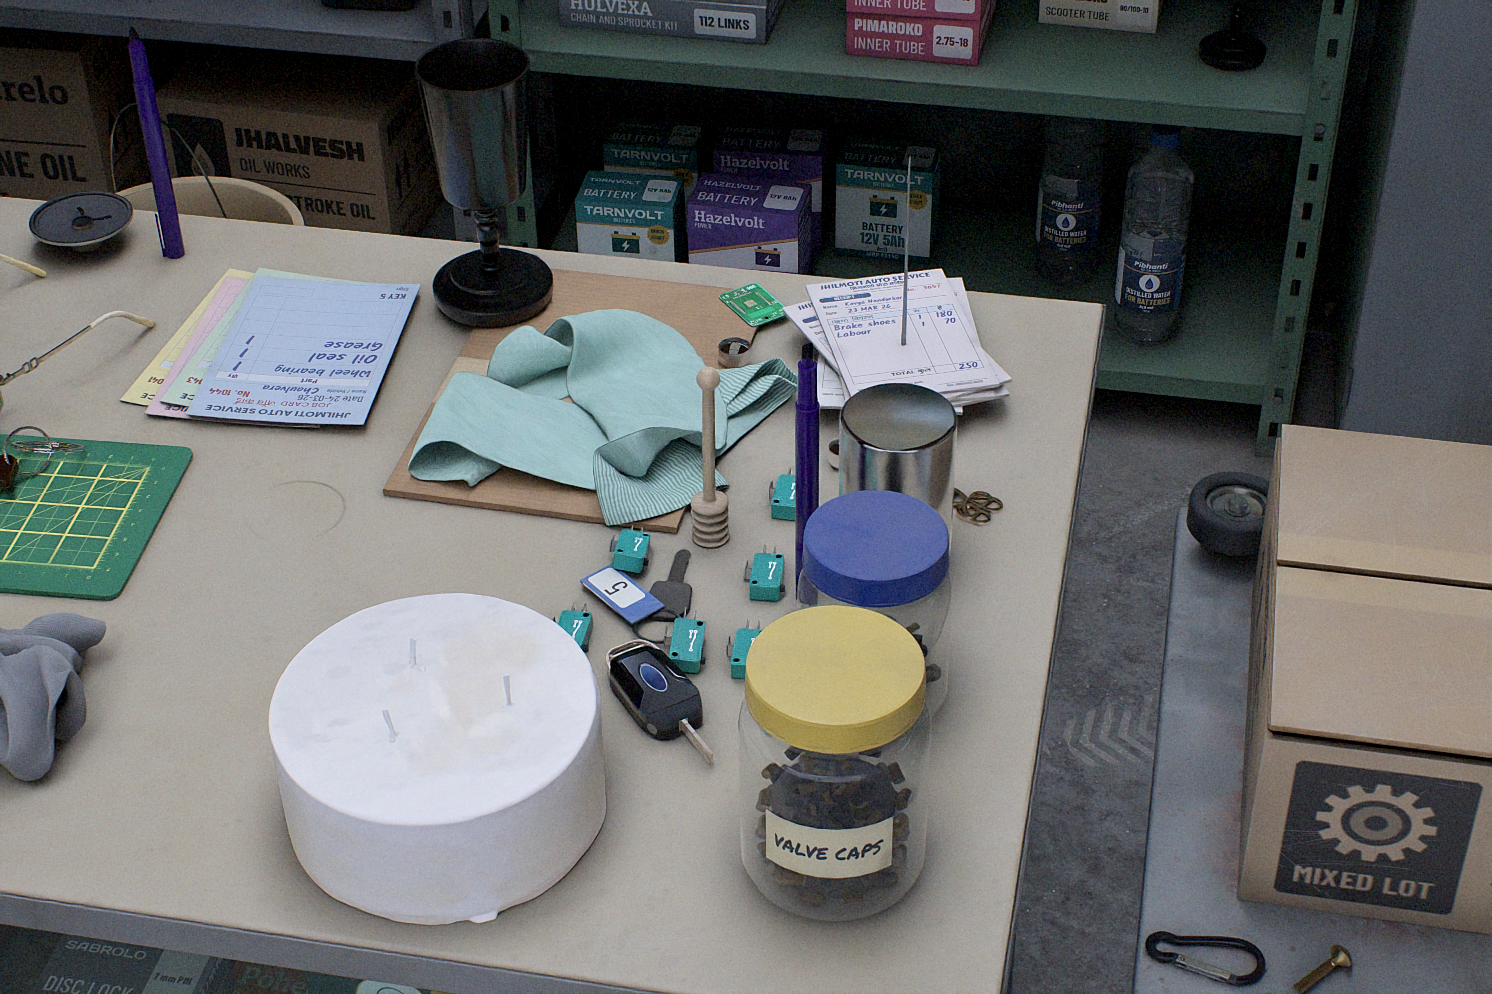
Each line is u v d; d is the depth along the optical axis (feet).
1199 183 9.855
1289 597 4.097
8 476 4.237
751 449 4.351
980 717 3.772
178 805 3.644
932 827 3.581
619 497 4.152
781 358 4.585
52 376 4.575
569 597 4.024
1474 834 3.901
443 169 4.488
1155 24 8.751
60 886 3.513
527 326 4.451
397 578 4.071
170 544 4.156
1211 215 9.936
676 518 4.167
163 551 4.140
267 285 4.775
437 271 4.855
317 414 4.421
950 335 4.490
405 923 3.445
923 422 3.877
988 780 3.659
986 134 9.918
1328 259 9.951
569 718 3.458
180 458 4.338
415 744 3.422
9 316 4.746
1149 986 3.958
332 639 3.596
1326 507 4.295
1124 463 9.171
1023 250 9.802
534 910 3.461
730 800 3.634
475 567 4.092
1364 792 3.894
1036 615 3.968
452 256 4.900
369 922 3.447
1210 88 8.433
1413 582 4.124
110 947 4.406
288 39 8.944
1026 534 4.140
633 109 10.194
